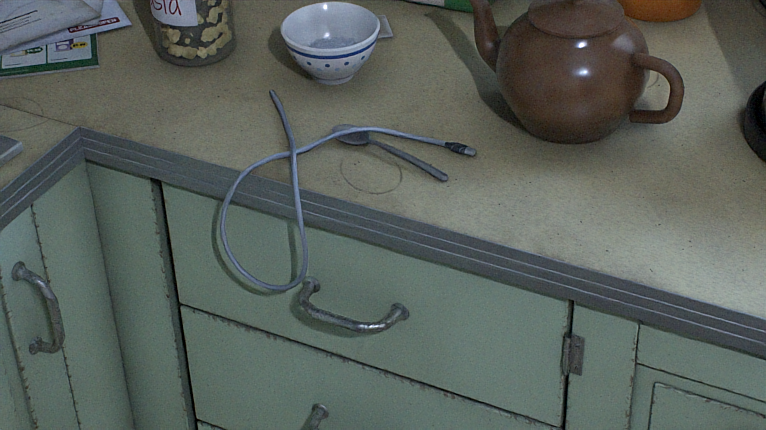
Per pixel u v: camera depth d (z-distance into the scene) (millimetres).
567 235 1234
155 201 1430
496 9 1560
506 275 1241
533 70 1290
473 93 1423
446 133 1367
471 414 1382
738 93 1409
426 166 1309
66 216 1430
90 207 1465
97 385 1565
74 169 1422
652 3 1512
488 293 1281
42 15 1562
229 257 1362
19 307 1396
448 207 1272
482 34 1386
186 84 1453
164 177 1378
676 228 1238
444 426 1410
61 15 1561
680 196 1275
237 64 1482
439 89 1431
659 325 1210
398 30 1529
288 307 1419
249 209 1366
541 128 1327
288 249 1372
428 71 1460
